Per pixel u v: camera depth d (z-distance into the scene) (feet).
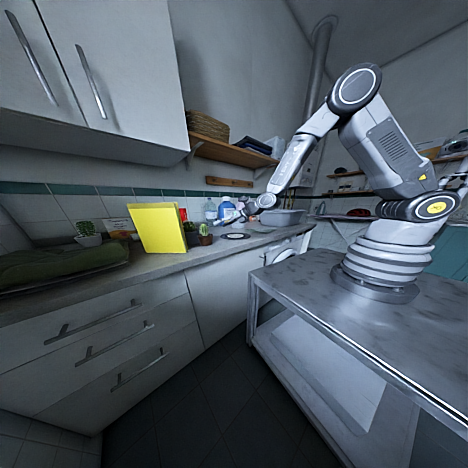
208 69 2.486
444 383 0.661
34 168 1.706
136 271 1.151
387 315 1.060
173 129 1.653
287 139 4.505
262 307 3.615
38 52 0.989
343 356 1.885
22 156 1.627
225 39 2.491
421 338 0.878
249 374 2.202
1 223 1.527
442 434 1.599
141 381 1.649
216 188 3.451
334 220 6.840
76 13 1.028
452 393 0.626
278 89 3.599
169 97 1.529
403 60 4.114
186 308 1.703
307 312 1.117
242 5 2.476
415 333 0.912
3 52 0.917
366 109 0.800
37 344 0.923
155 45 1.331
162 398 1.950
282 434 1.624
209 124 2.183
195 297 1.737
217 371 2.251
